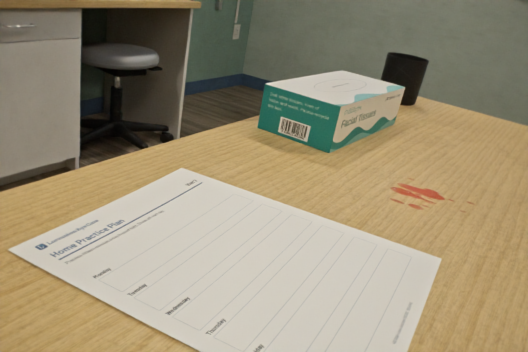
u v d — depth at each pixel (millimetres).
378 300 361
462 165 676
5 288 315
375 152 673
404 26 2963
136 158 541
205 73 3358
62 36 1676
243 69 3714
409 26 2947
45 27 1608
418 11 2890
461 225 499
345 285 374
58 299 314
